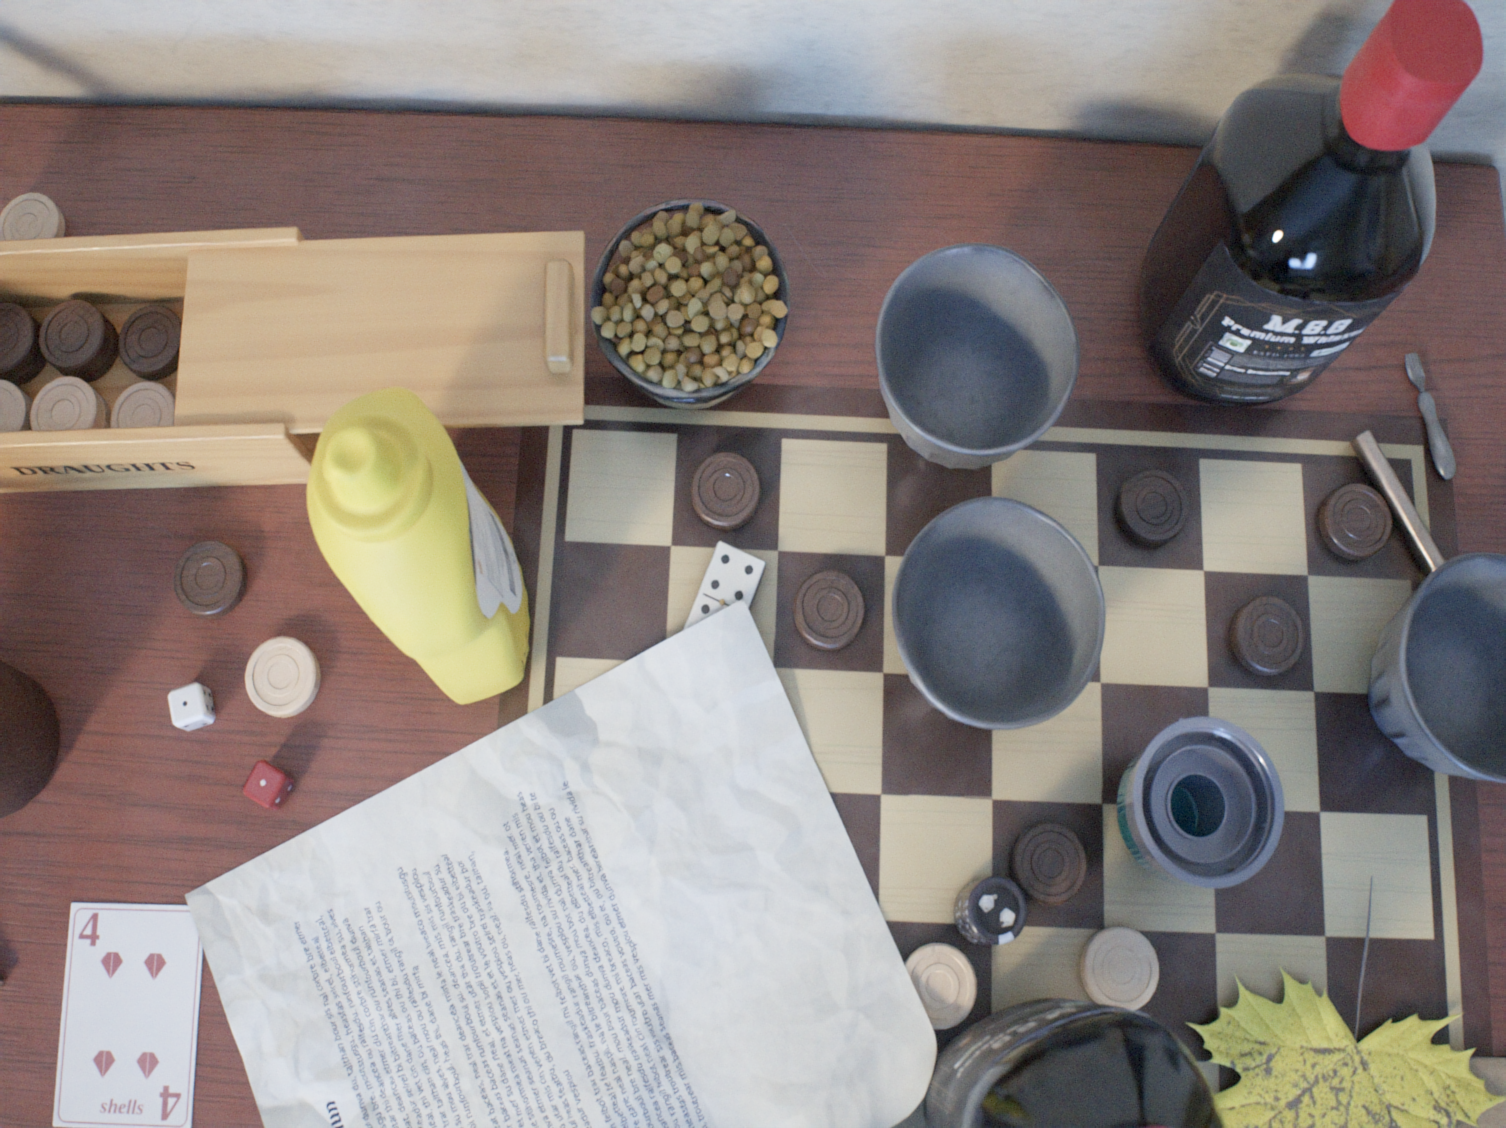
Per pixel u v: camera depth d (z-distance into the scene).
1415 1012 0.594
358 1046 0.590
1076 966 0.600
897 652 0.633
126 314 0.668
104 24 0.650
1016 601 0.614
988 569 0.611
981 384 0.644
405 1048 0.591
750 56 0.658
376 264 0.618
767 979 0.598
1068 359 0.586
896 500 0.650
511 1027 0.593
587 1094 0.587
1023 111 0.689
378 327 0.610
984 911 0.568
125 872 0.610
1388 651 0.571
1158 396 0.663
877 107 0.693
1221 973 0.599
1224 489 0.652
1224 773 0.575
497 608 0.554
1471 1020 0.593
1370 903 0.600
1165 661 0.632
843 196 0.689
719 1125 0.582
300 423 0.600
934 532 0.568
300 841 0.612
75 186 0.692
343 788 0.619
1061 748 0.623
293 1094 0.586
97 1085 0.587
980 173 0.692
